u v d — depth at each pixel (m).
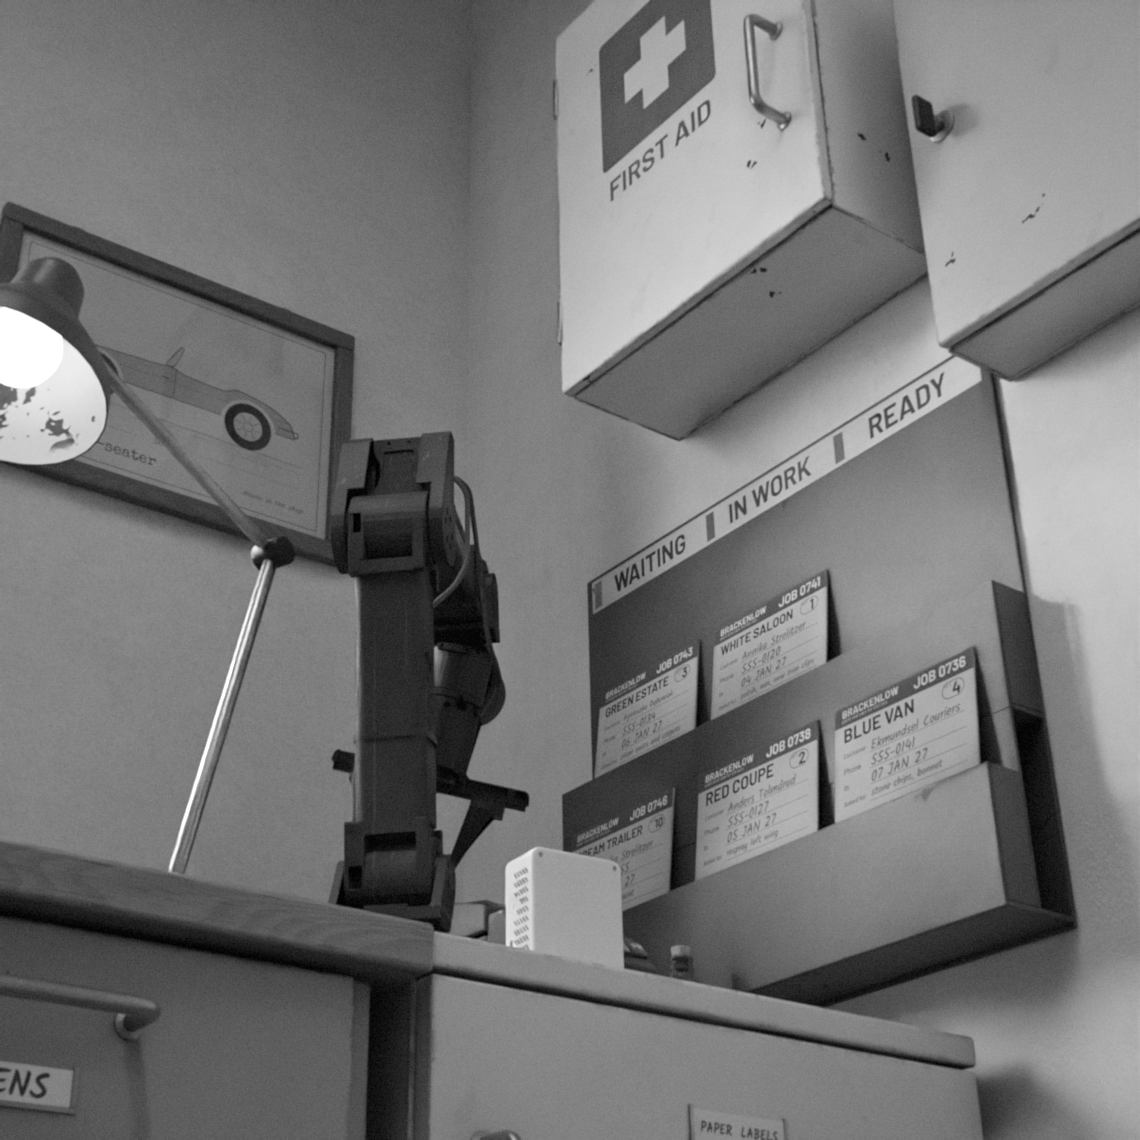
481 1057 1.053
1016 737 1.380
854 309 1.656
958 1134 1.262
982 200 1.454
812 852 1.420
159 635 1.842
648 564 1.826
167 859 1.750
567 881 1.210
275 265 2.133
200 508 1.911
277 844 1.829
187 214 2.083
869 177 1.575
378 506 1.378
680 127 1.730
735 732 1.588
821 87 1.589
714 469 1.792
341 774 1.909
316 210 2.209
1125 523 1.360
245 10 2.271
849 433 1.633
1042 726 1.362
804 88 1.584
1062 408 1.443
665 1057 1.134
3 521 1.786
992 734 1.350
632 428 1.929
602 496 1.939
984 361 1.467
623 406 1.790
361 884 1.327
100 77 2.085
